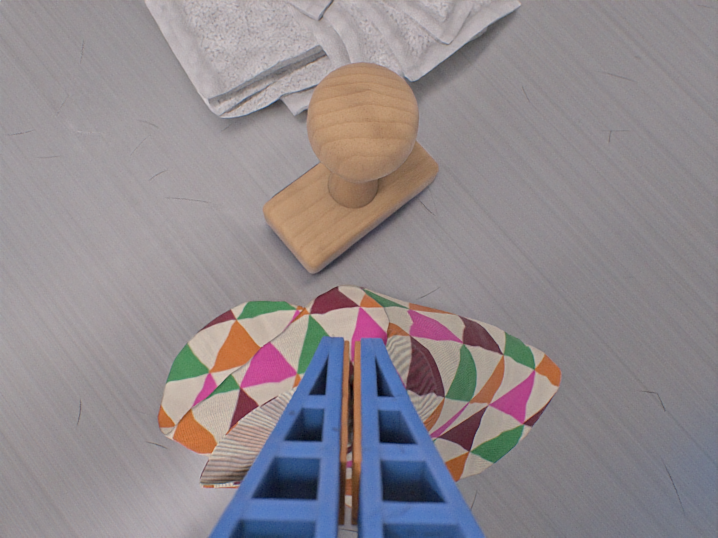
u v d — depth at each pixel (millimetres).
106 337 197
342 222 195
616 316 212
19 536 180
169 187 212
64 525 182
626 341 210
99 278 202
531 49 238
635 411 204
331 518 68
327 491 72
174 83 222
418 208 217
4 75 218
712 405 207
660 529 195
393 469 78
